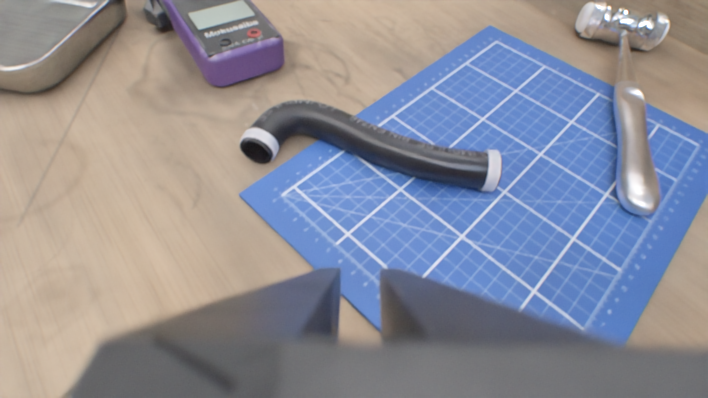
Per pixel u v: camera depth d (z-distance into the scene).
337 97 0.324
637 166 0.267
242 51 0.309
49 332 0.207
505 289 0.229
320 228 0.248
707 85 0.356
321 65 0.348
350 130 0.266
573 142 0.302
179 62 0.341
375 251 0.240
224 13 0.332
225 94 0.320
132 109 0.305
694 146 0.306
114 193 0.259
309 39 0.370
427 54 0.364
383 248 0.241
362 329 0.215
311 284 0.083
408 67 0.352
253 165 0.278
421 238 0.247
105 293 0.220
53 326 0.209
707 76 0.364
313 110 0.274
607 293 0.231
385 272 0.114
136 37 0.359
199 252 0.237
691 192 0.278
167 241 0.241
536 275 0.235
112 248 0.236
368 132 0.264
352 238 0.244
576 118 0.318
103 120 0.297
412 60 0.358
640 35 0.365
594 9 0.366
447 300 0.064
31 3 0.379
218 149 0.286
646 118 0.299
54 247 0.235
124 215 0.250
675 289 0.237
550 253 0.245
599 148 0.300
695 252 0.253
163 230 0.245
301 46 0.363
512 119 0.314
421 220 0.254
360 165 0.279
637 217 0.264
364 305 0.220
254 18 0.331
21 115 0.296
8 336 0.205
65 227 0.243
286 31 0.375
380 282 0.129
